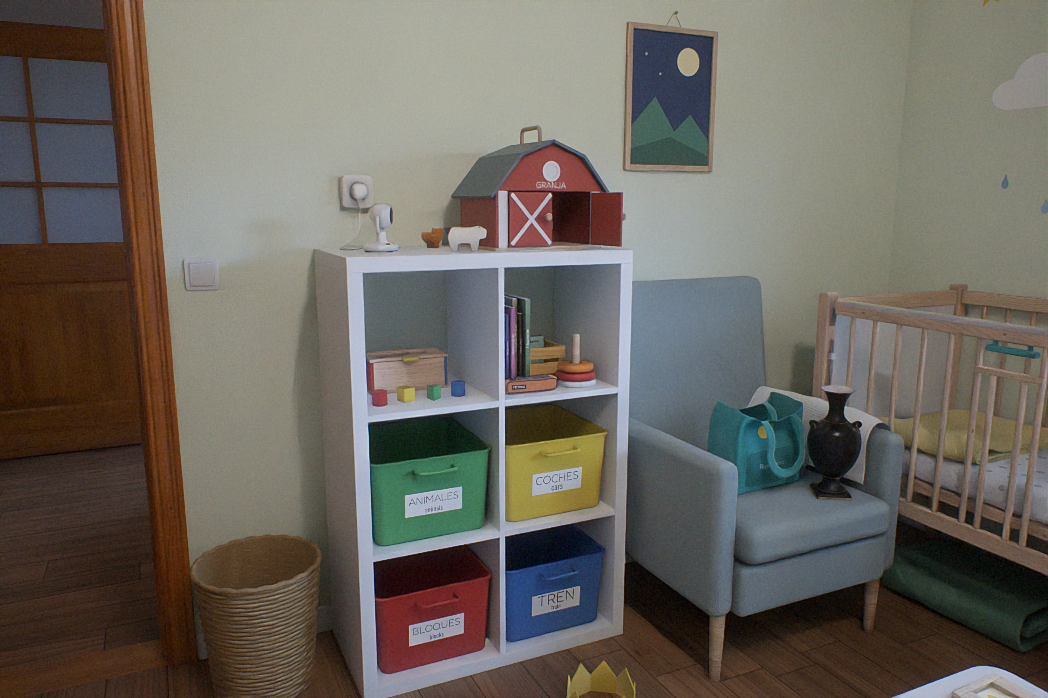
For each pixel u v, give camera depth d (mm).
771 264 2783
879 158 2921
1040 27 2464
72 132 3686
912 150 2909
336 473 2041
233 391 2067
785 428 2245
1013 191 2581
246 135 1977
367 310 2185
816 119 2760
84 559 2735
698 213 2611
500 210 1960
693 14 2475
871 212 2949
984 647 2198
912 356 2689
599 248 2095
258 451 2121
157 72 1870
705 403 2499
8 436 3767
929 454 2276
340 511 2032
